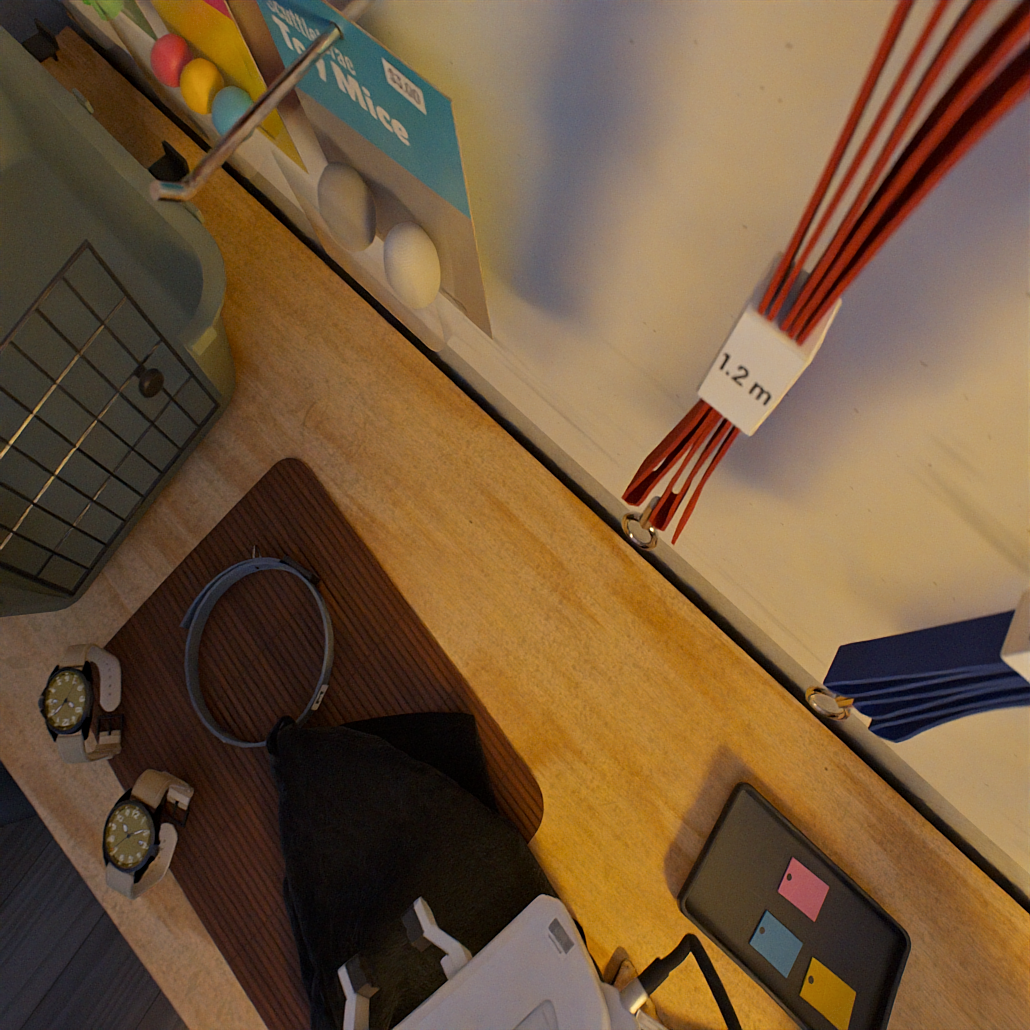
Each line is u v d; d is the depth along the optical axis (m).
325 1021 0.457
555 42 0.258
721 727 0.557
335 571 0.595
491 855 0.487
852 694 0.289
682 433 0.249
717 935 0.505
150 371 0.490
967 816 0.455
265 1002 0.494
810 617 0.430
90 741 0.556
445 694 0.563
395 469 0.626
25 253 0.699
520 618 0.584
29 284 0.687
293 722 0.529
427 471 0.625
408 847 0.483
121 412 0.642
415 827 0.488
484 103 0.315
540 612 0.586
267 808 0.538
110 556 0.596
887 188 0.135
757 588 0.458
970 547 0.274
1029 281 0.183
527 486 0.620
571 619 0.584
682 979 0.500
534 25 0.260
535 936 0.352
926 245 0.201
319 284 0.686
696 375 0.339
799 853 0.522
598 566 0.597
